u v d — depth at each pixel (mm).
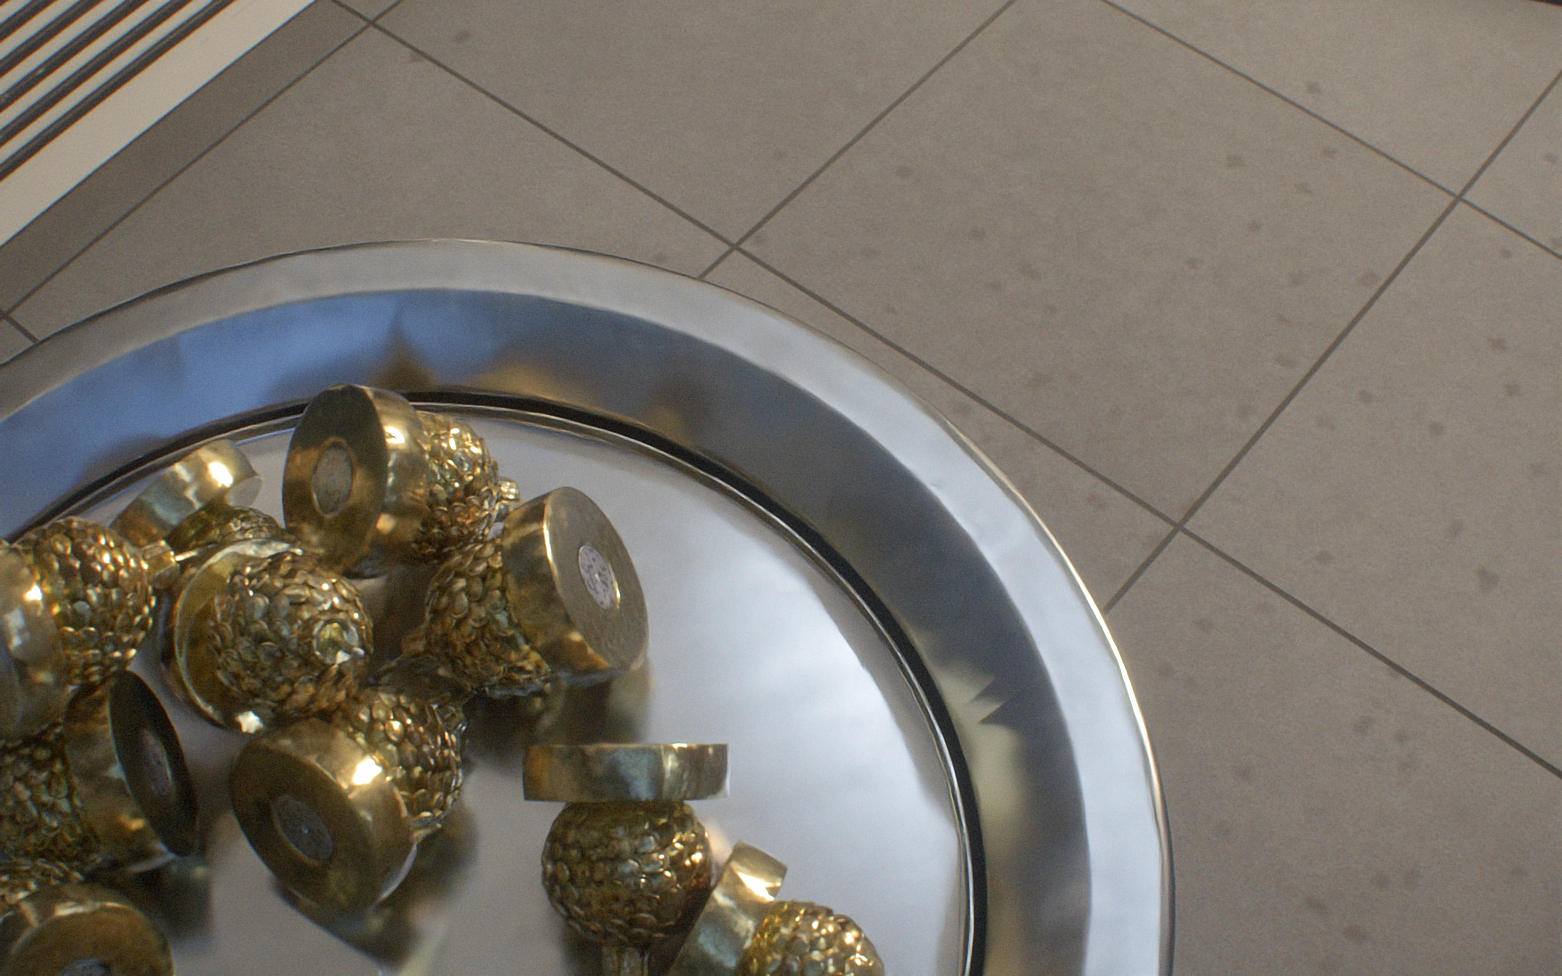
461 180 1339
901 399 480
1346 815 1095
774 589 475
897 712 458
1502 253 1300
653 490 489
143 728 428
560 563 432
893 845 441
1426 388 1244
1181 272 1292
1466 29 1408
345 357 498
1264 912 1067
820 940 395
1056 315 1275
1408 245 1303
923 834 442
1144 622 1160
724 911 390
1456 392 1242
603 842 408
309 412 455
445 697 444
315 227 1321
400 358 499
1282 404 1238
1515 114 1365
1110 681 440
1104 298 1282
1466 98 1372
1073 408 1238
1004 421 1233
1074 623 448
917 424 476
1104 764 430
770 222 1316
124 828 410
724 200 1327
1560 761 1109
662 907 409
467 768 450
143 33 1234
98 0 1191
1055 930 415
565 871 409
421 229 1318
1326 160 1342
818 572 477
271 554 422
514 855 439
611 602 446
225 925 430
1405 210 1319
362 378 498
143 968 402
